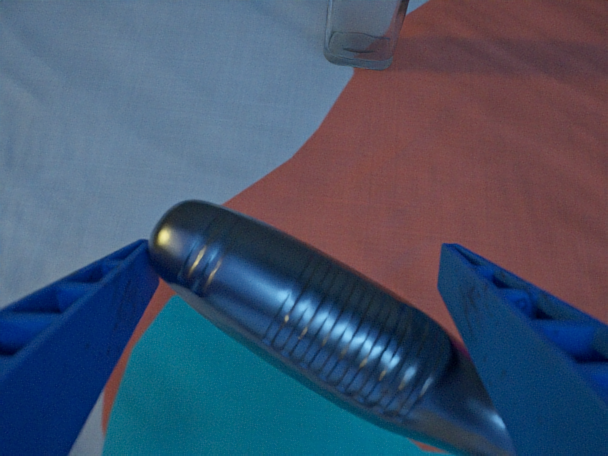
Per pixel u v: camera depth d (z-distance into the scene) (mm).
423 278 255
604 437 56
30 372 66
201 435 224
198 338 241
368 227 265
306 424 227
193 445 223
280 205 269
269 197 270
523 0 330
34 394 67
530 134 290
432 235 264
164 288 250
